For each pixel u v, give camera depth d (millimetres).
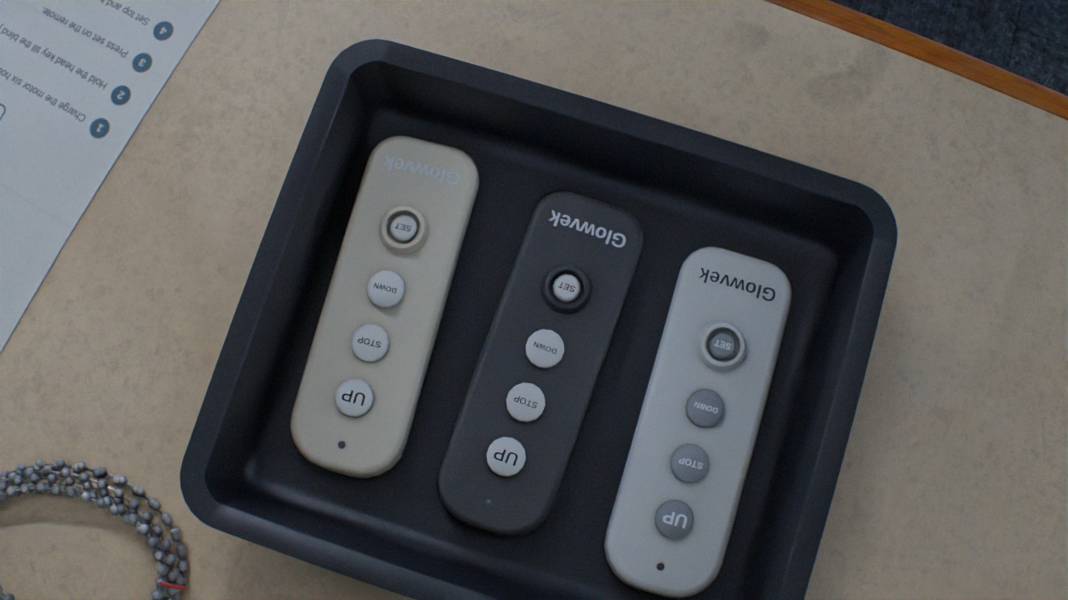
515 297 414
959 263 433
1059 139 444
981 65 452
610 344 423
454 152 427
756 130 445
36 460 417
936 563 408
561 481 403
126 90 449
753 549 404
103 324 428
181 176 441
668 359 409
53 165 442
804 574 373
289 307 414
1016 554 408
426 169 425
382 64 415
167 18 456
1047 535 409
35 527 411
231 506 380
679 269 429
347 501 411
